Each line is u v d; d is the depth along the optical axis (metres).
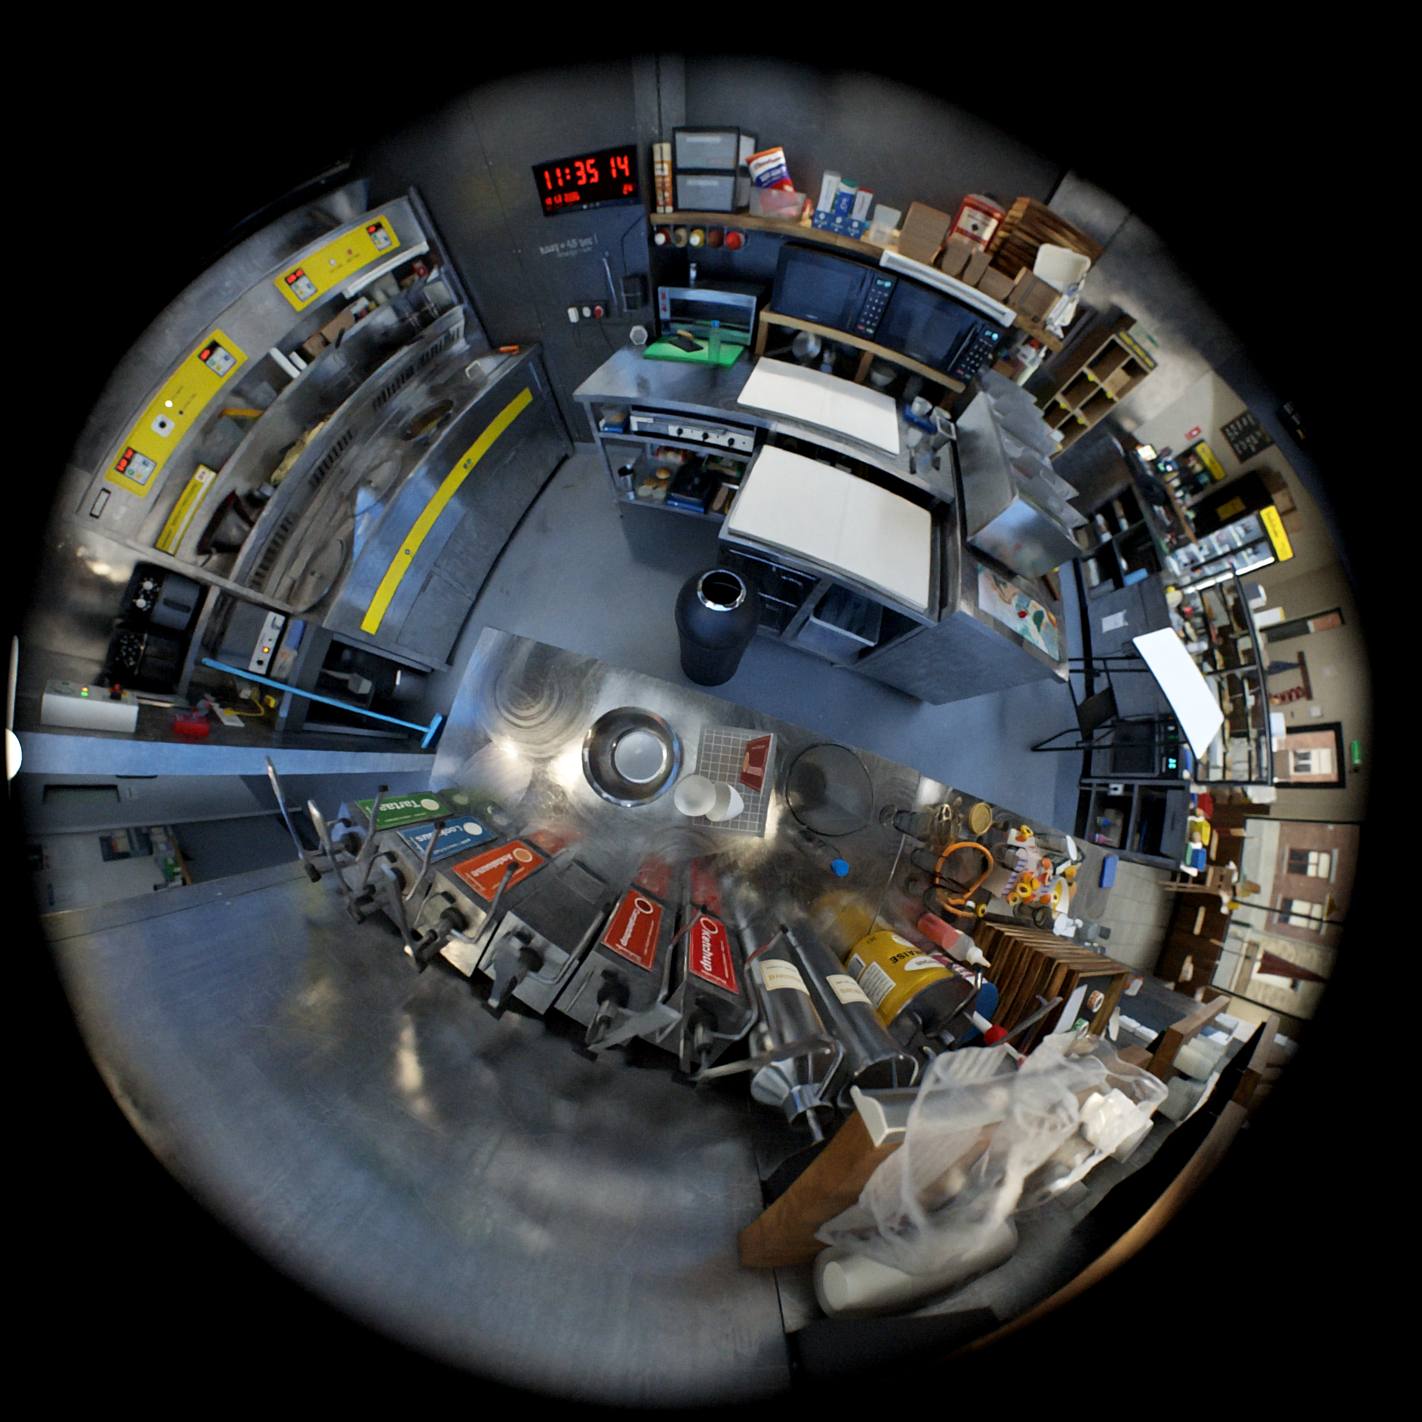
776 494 0.942
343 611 0.867
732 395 0.908
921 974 0.474
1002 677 1.001
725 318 0.871
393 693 1.424
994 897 0.694
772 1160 0.232
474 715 0.758
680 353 0.935
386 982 0.308
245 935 0.191
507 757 0.746
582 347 1.058
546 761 0.745
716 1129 0.278
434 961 0.406
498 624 1.732
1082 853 0.650
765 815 0.729
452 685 1.689
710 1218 0.145
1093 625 1.620
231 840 0.874
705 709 0.760
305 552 0.793
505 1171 0.147
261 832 1.115
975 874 0.707
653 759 0.744
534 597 1.750
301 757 0.778
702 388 0.914
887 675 1.483
